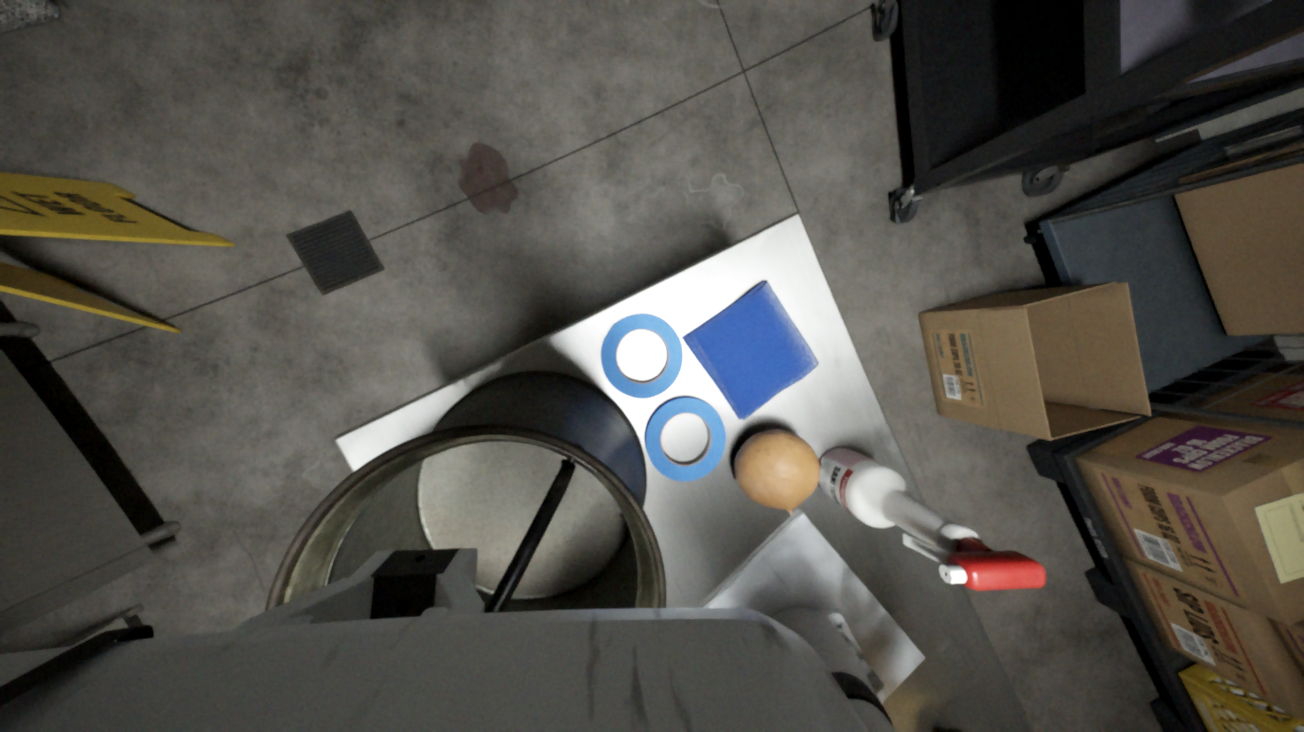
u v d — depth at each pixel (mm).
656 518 664
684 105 1527
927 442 1710
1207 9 985
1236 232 1505
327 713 73
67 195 1184
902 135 1632
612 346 624
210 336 1389
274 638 89
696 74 1527
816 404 687
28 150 1322
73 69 1324
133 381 1374
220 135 1367
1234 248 1523
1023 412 1370
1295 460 1317
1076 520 1799
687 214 1548
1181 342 1622
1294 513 1318
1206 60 848
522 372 618
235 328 1396
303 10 1377
